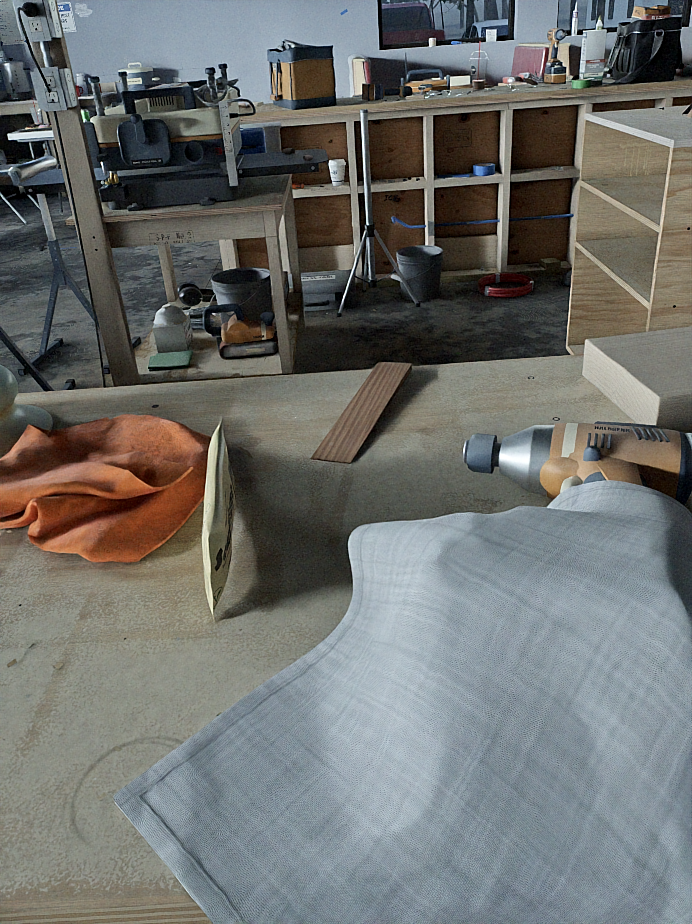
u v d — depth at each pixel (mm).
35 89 2186
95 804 356
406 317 3781
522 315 3692
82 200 2391
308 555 516
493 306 3839
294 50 3633
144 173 2595
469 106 3799
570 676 336
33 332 3971
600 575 350
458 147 4025
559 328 3503
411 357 3315
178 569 512
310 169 2556
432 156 3914
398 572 397
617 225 2764
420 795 327
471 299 3961
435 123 3964
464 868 311
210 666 430
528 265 4307
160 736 388
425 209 4132
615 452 510
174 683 420
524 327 3546
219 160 2458
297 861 322
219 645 444
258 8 7439
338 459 627
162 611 474
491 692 341
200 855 328
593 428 532
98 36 7530
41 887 322
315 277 4027
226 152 2435
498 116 3954
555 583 350
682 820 311
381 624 399
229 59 7652
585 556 365
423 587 368
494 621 351
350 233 4236
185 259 5119
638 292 2232
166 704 407
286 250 4138
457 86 6802
